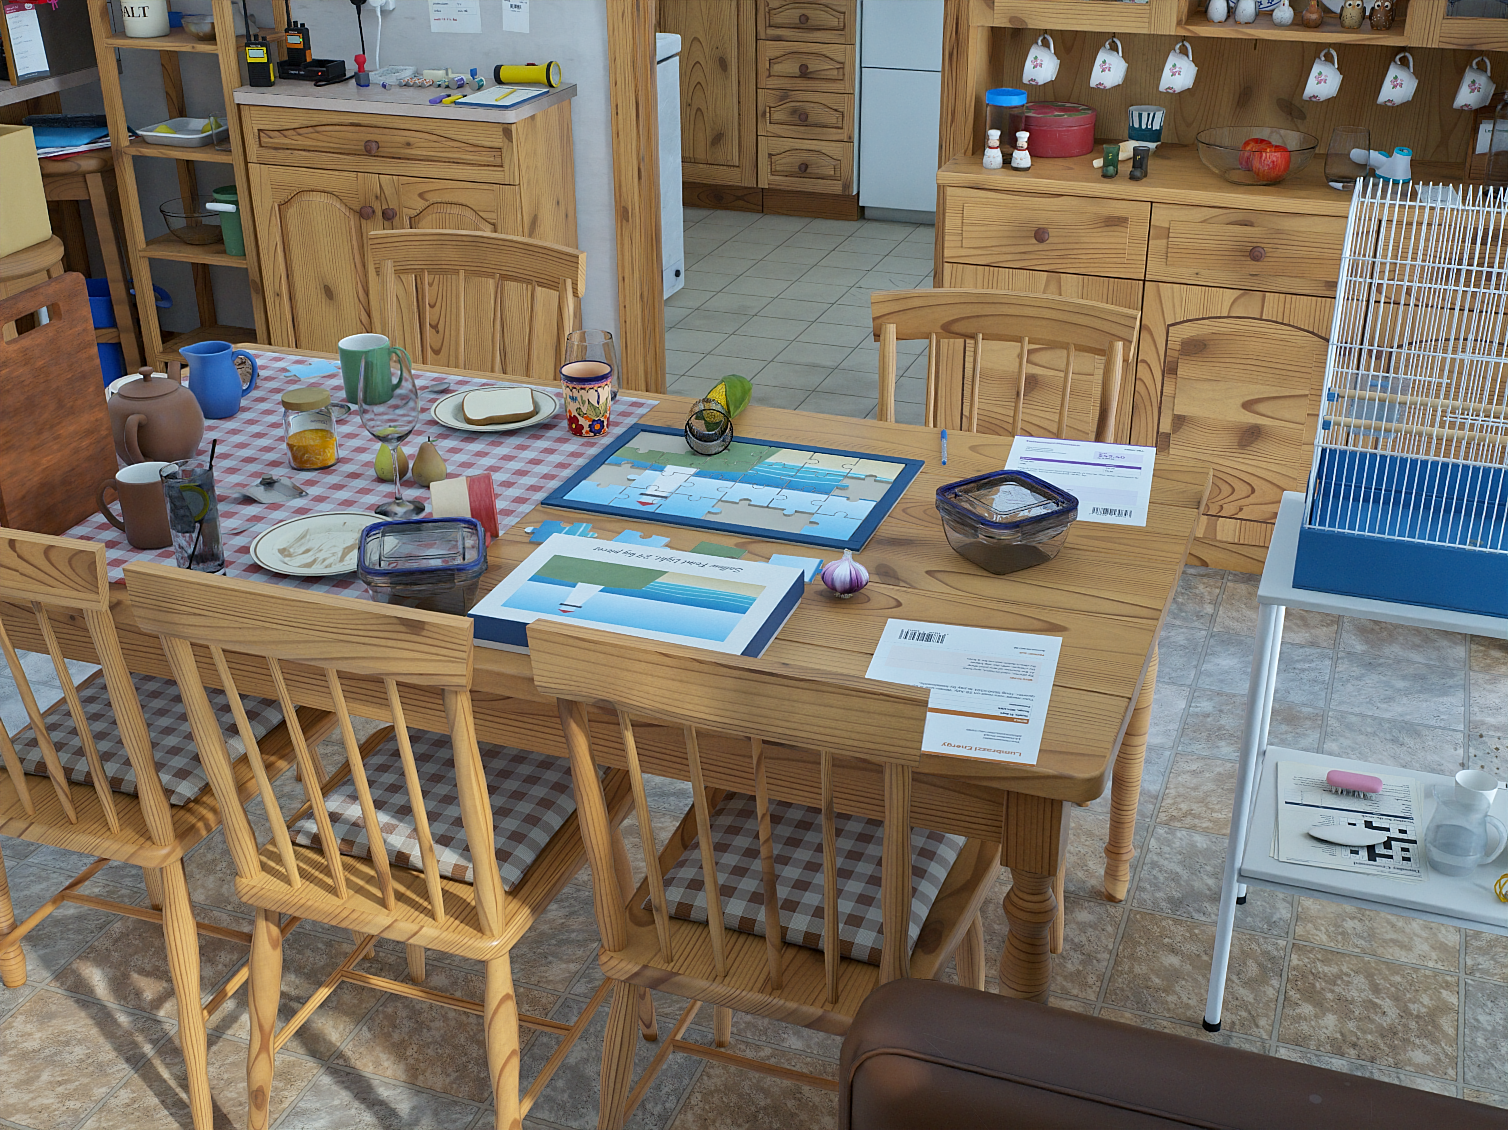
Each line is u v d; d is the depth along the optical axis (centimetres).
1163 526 239.1
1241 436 381.7
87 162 477.0
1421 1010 263.7
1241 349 373.9
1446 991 267.6
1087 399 390.5
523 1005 266.3
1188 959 274.9
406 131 438.1
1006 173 377.9
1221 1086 162.5
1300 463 379.8
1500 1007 264.2
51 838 229.4
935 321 285.1
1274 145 365.4
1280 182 368.8
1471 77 355.8
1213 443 384.5
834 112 655.6
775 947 195.0
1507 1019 261.7
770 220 677.7
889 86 648.6
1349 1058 254.4
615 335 479.2
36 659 365.5
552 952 277.6
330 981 244.2
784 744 194.4
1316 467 239.9
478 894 204.5
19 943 269.6
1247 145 370.7
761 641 204.9
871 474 254.1
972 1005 172.9
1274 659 267.8
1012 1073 166.6
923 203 662.6
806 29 646.0
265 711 250.1
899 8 635.6
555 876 219.1
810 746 173.5
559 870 220.1
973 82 385.8
